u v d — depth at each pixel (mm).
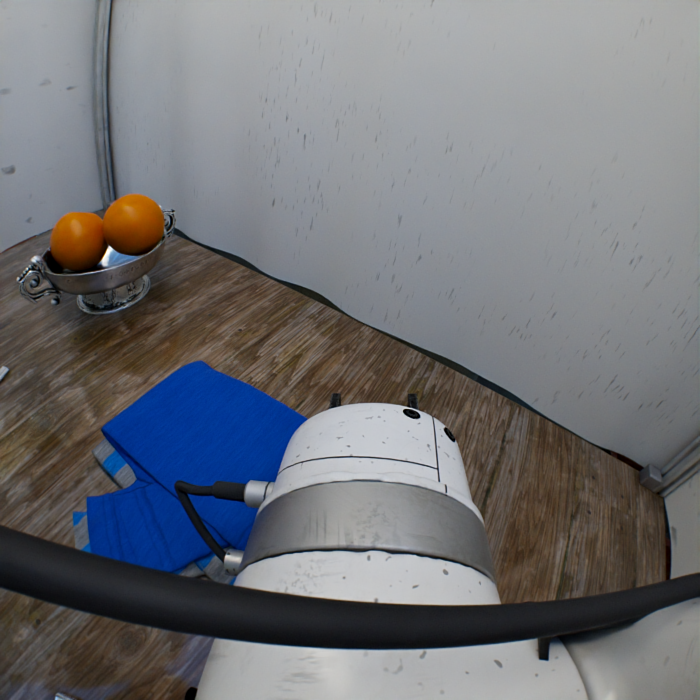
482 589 63
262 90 279
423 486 83
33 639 96
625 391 247
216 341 309
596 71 144
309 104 271
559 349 272
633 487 251
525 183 222
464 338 327
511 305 281
